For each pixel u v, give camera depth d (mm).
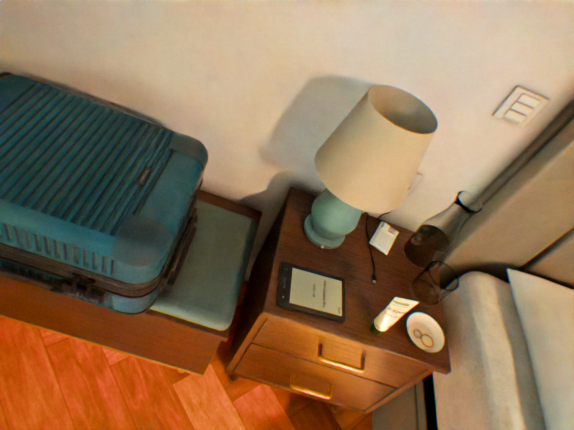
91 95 1084
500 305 1066
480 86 909
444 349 966
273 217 1300
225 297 970
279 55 930
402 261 1109
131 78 1030
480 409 905
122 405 1166
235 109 1046
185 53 962
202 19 900
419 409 1109
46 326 1096
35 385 1129
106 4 909
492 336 991
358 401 1176
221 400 1261
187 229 965
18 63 1050
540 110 917
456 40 850
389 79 930
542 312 979
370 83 943
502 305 1069
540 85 887
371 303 983
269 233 1284
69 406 1123
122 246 702
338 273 1010
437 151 1041
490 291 1086
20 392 1107
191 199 881
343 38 882
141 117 1109
